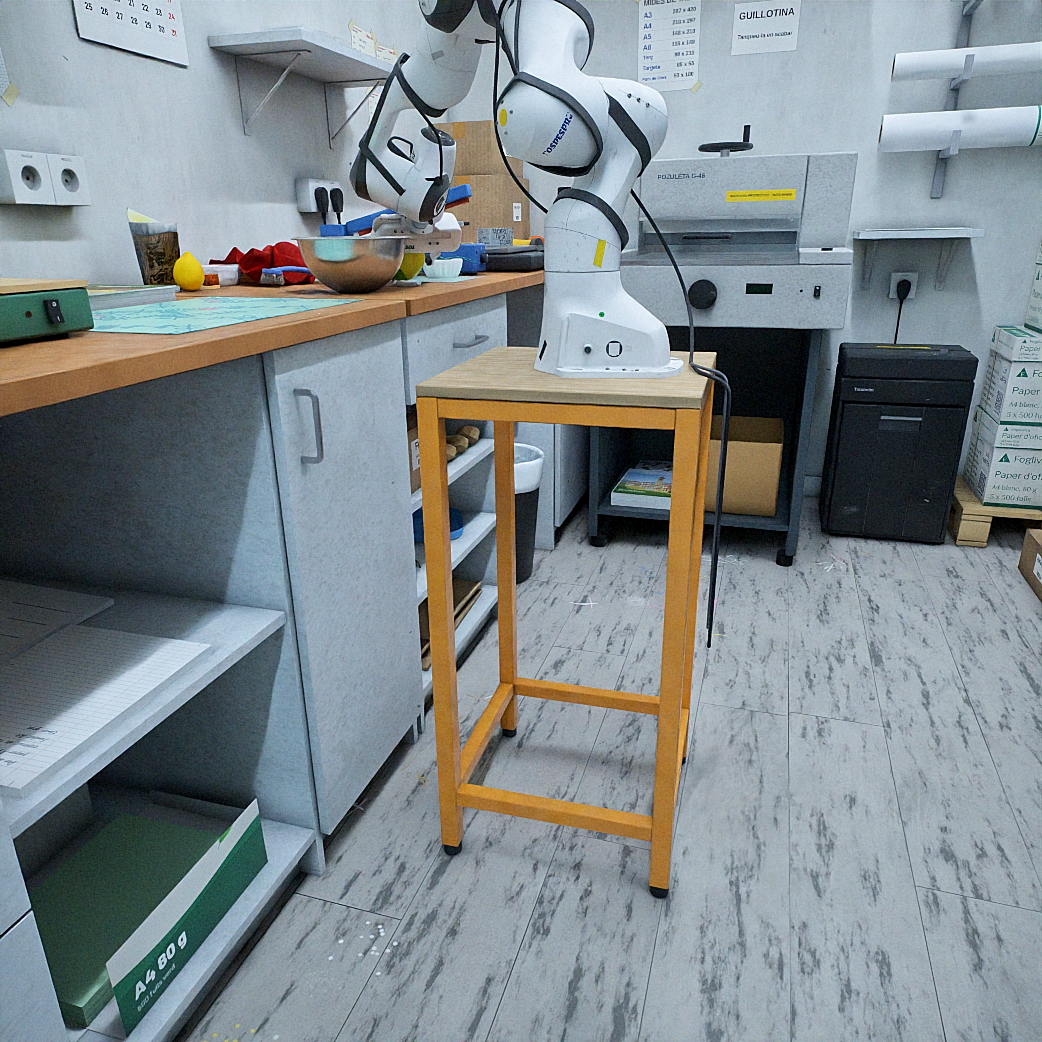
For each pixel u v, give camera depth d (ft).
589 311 3.711
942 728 5.632
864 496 8.774
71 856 4.144
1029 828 4.711
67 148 4.912
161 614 3.835
